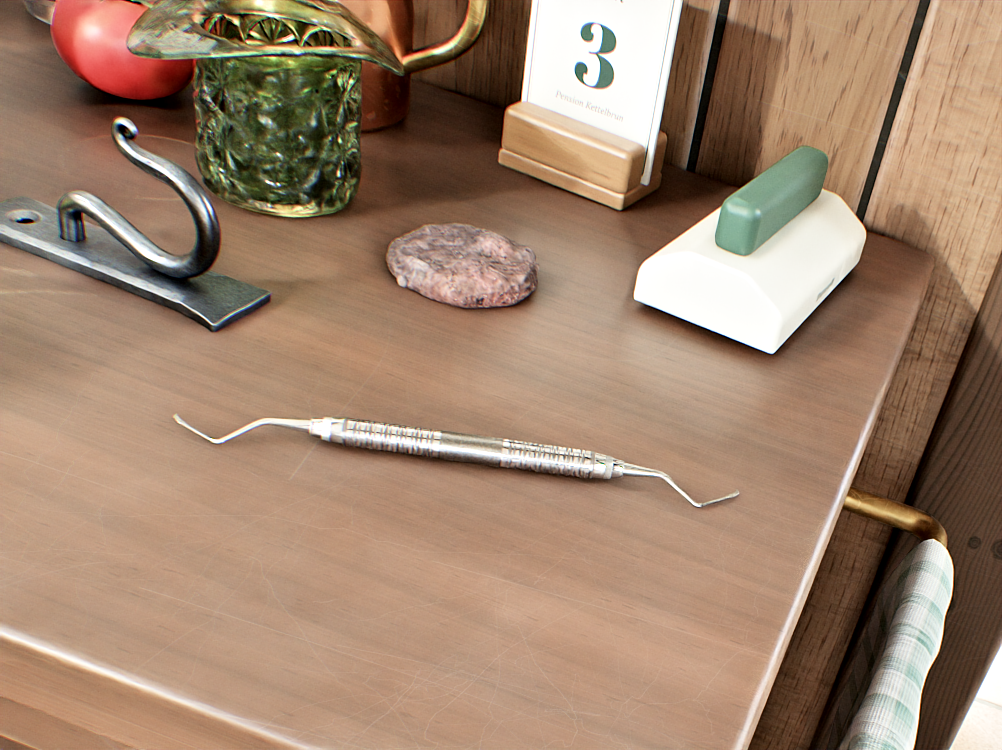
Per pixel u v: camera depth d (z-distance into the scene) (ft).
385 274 1.553
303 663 0.997
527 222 1.780
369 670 1.008
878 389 1.627
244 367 1.314
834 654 2.680
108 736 0.994
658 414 1.440
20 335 1.263
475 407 1.359
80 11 1.663
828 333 1.725
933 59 1.923
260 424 1.215
